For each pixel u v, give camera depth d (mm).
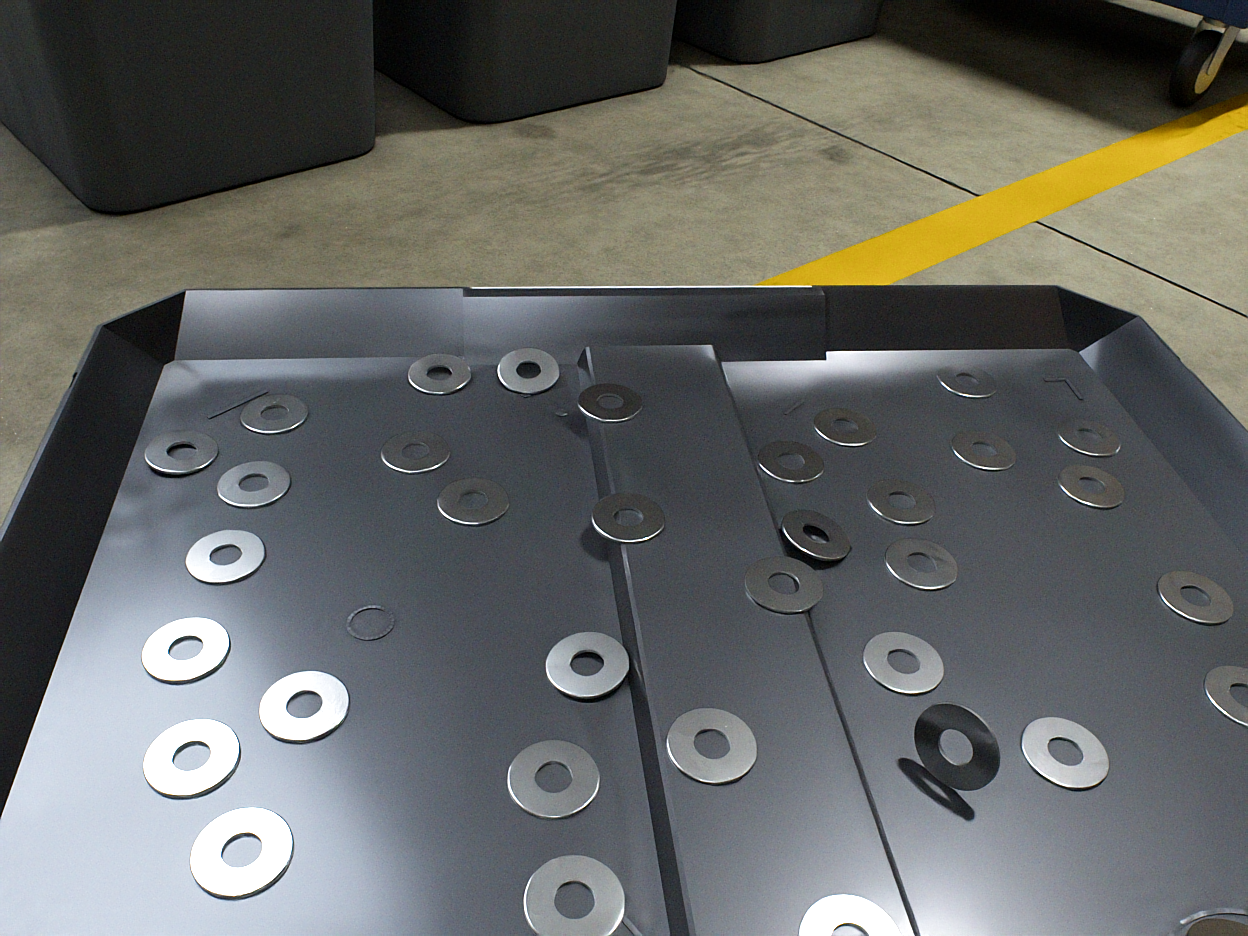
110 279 918
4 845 340
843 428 547
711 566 449
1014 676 424
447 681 404
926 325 612
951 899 348
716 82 1398
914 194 1163
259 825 351
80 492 455
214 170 1041
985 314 617
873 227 1092
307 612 427
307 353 565
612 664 411
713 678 402
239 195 1057
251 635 416
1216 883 358
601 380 550
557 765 379
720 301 589
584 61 1267
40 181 1055
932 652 430
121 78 936
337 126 1105
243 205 1041
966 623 446
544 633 426
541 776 375
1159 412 561
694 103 1333
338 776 369
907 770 386
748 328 591
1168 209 1179
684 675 402
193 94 987
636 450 507
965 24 1688
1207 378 908
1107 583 470
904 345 610
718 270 999
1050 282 1025
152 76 953
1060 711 412
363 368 562
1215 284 1045
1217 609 459
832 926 326
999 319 618
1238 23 1318
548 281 962
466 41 1173
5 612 392
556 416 540
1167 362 572
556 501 489
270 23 999
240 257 961
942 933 338
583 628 430
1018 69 1528
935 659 427
